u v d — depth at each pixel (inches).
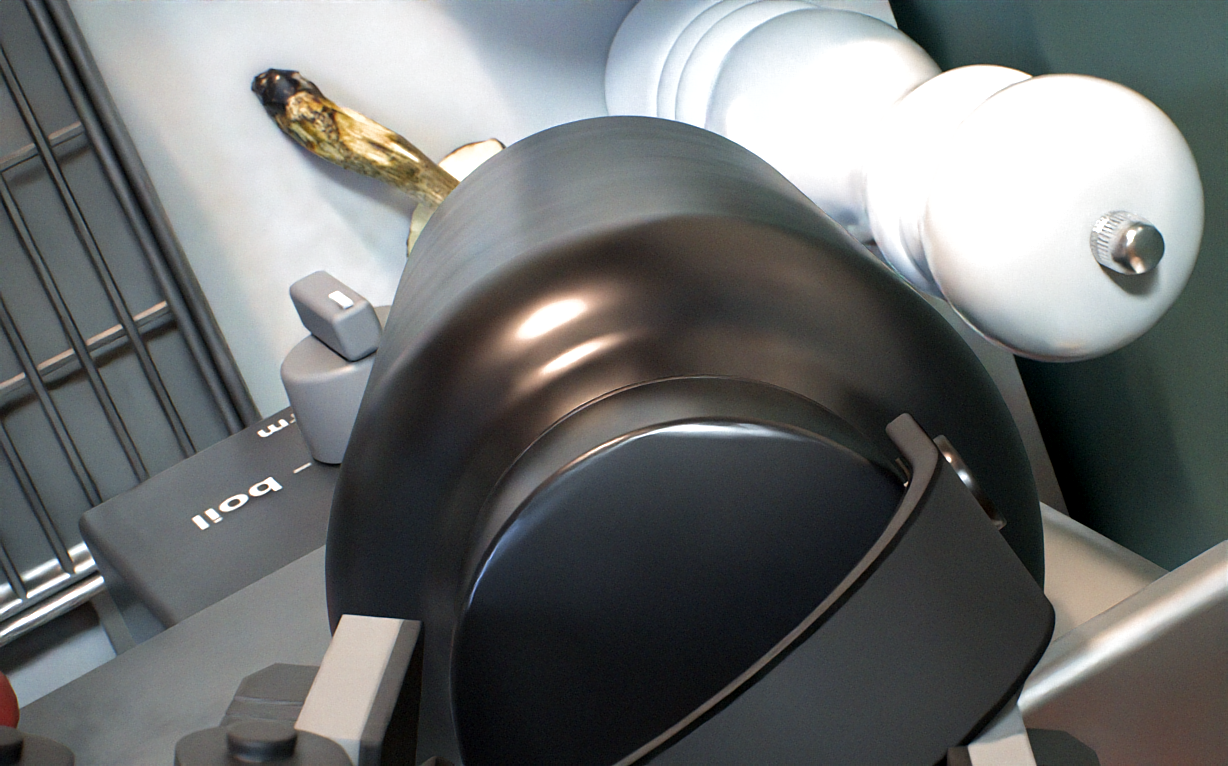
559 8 30.94
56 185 28.52
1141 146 24.98
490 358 12.58
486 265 13.31
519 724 11.26
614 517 11.17
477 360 12.60
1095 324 25.20
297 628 22.68
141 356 29.22
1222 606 18.75
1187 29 27.70
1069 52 29.98
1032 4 30.18
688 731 9.72
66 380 29.60
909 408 12.67
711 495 11.19
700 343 12.46
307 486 25.26
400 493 12.62
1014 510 12.95
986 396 12.99
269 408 30.70
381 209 30.68
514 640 11.21
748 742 9.74
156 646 23.22
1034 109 24.88
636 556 11.20
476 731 11.25
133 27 29.22
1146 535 34.05
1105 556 19.74
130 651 23.30
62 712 22.79
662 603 11.23
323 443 25.29
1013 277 24.85
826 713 9.80
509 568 11.17
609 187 14.59
